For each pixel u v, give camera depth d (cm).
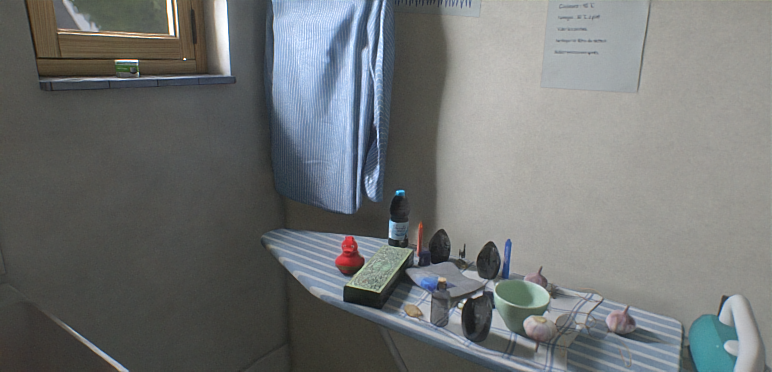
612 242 110.6
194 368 154.4
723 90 92.3
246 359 173.3
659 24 95.9
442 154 131.4
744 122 91.6
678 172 99.7
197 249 146.6
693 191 98.9
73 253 116.9
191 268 146.1
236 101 147.9
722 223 97.3
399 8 128.8
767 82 88.4
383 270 110.7
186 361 151.3
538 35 109.8
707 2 90.8
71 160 112.4
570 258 117.2
